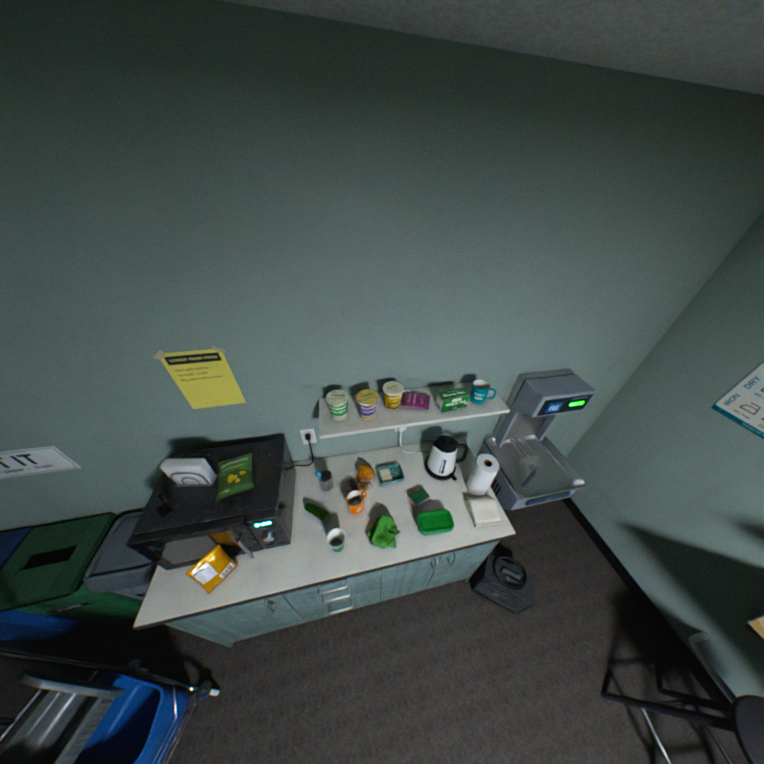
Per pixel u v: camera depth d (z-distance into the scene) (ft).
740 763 4.257
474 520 4.097
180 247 2.494
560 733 4.408
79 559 4.038
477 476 4.212
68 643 4.963
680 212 3.403
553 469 5.399
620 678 4.937
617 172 2.926
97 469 3.981
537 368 4.732
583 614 5.653
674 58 2.119
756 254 3.758
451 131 2.392
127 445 3.820
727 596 4.439
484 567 5.462
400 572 4.350
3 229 2.162
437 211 2.779
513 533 4.063
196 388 3.476
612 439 6.067
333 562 3.649
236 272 2.728
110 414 3.444
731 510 4.282
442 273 3.221
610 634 5.419
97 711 3.529
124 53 1.766
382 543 3.721
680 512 4.953
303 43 1.901
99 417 3.437
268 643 5.086
